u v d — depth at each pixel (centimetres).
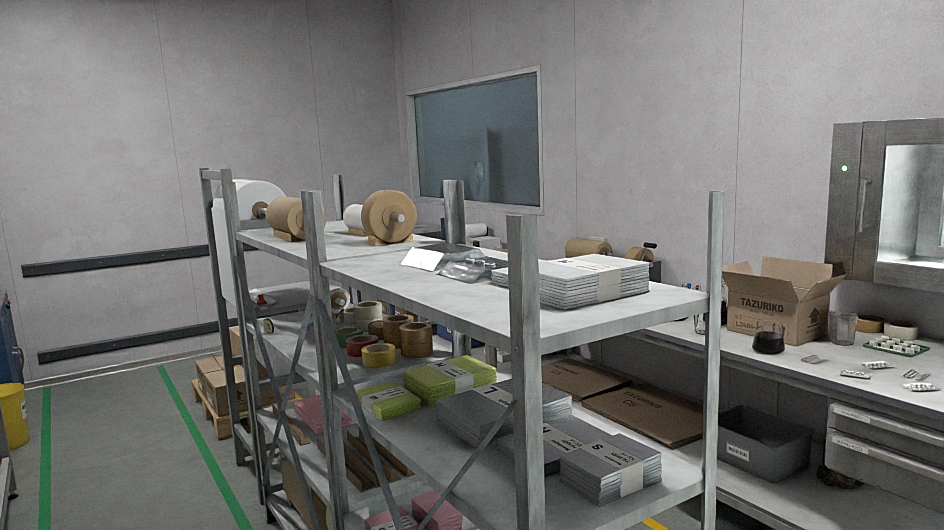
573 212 417.1
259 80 532.8
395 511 158.8
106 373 503.6
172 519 298.1
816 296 250.1
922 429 194.7
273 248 220.0
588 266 130.0
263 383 297.9
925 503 197.8
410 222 214.6
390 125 599.3
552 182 430.4
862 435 210.7
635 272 130.0
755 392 322.5
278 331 257.3
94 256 488.5
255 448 300.3
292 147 554.6
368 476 219.2
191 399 443.0
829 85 271.4
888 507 244.2
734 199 316.7
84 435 393.7
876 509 243.2
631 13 354.1
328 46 558.7
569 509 124.7
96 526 295.8
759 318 259.5
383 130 596.4
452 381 178.8
